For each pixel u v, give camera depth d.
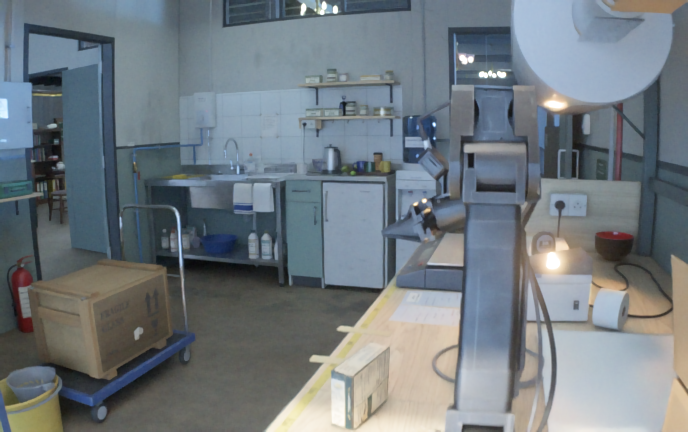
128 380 2.288
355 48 4.420
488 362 0.435
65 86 5.408
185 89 4.991
